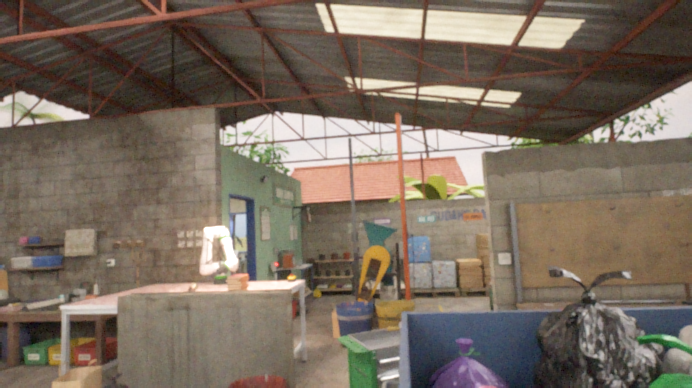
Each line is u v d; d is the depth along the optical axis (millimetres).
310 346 4739
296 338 5127
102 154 5322
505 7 4084
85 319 4364
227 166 5398
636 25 4045
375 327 5500
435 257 8568
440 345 1550
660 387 904
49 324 5237
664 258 2837
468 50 5156
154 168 5187
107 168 5292
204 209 5031
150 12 5120
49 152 5454
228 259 4187
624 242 2887
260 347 2801
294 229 8484
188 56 6496
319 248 8975
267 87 8050
